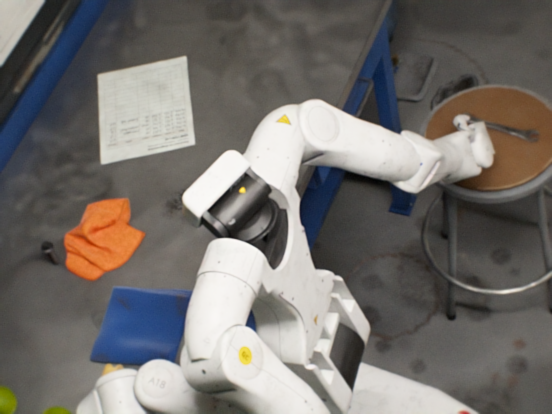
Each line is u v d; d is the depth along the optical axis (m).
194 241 2.426
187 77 2.711
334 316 2.189
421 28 3.905
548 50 3.742
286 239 1.961
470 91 2.904
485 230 3.384
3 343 2.365
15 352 2.347
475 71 3.749
